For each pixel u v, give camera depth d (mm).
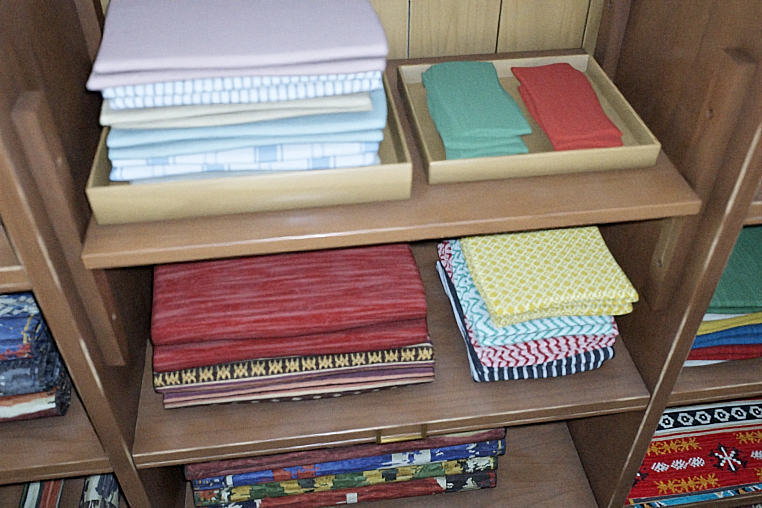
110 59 729
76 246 797
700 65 872
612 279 1019
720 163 847
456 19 1097
